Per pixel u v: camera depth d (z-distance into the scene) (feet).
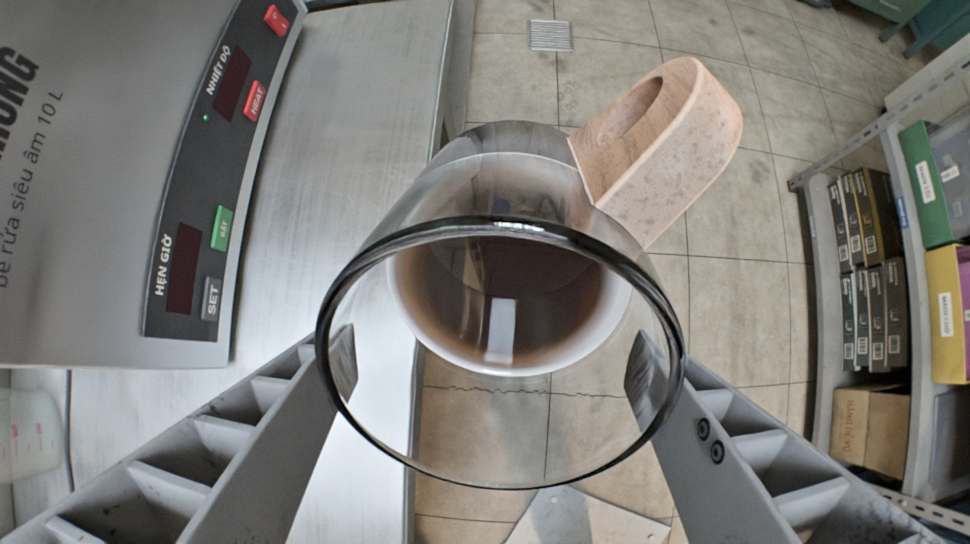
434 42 1.040
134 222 0.550
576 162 0.343
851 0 3.667
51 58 0.313
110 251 0.496
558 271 0.387
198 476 0.192
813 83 4.022
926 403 1.723
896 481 2.612
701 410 0.227
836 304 3.120
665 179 0.238
